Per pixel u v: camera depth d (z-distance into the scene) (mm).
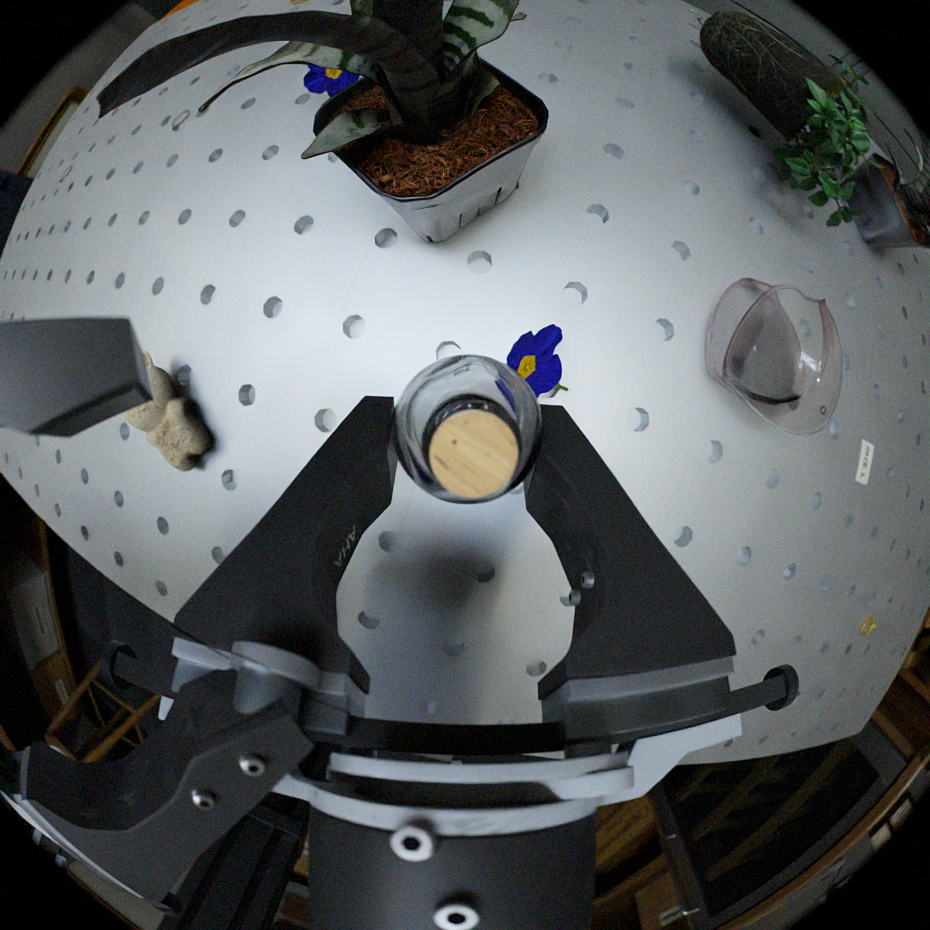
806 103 85
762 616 214
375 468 110
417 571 219
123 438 221
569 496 105
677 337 195
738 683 222
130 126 180
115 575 236
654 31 153
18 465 233
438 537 216
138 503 225
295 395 209
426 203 133
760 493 204
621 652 74
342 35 55
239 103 181
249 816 199
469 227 193
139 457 220
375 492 115
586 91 173
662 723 66
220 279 202
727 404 198
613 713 68
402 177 133
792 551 207
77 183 189
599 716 68
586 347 199
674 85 165
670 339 195
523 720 231
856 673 220
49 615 876
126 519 228
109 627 1120
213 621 73
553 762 51
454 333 201
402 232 195
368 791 58
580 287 199
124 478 223
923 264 155
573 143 181
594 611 87
